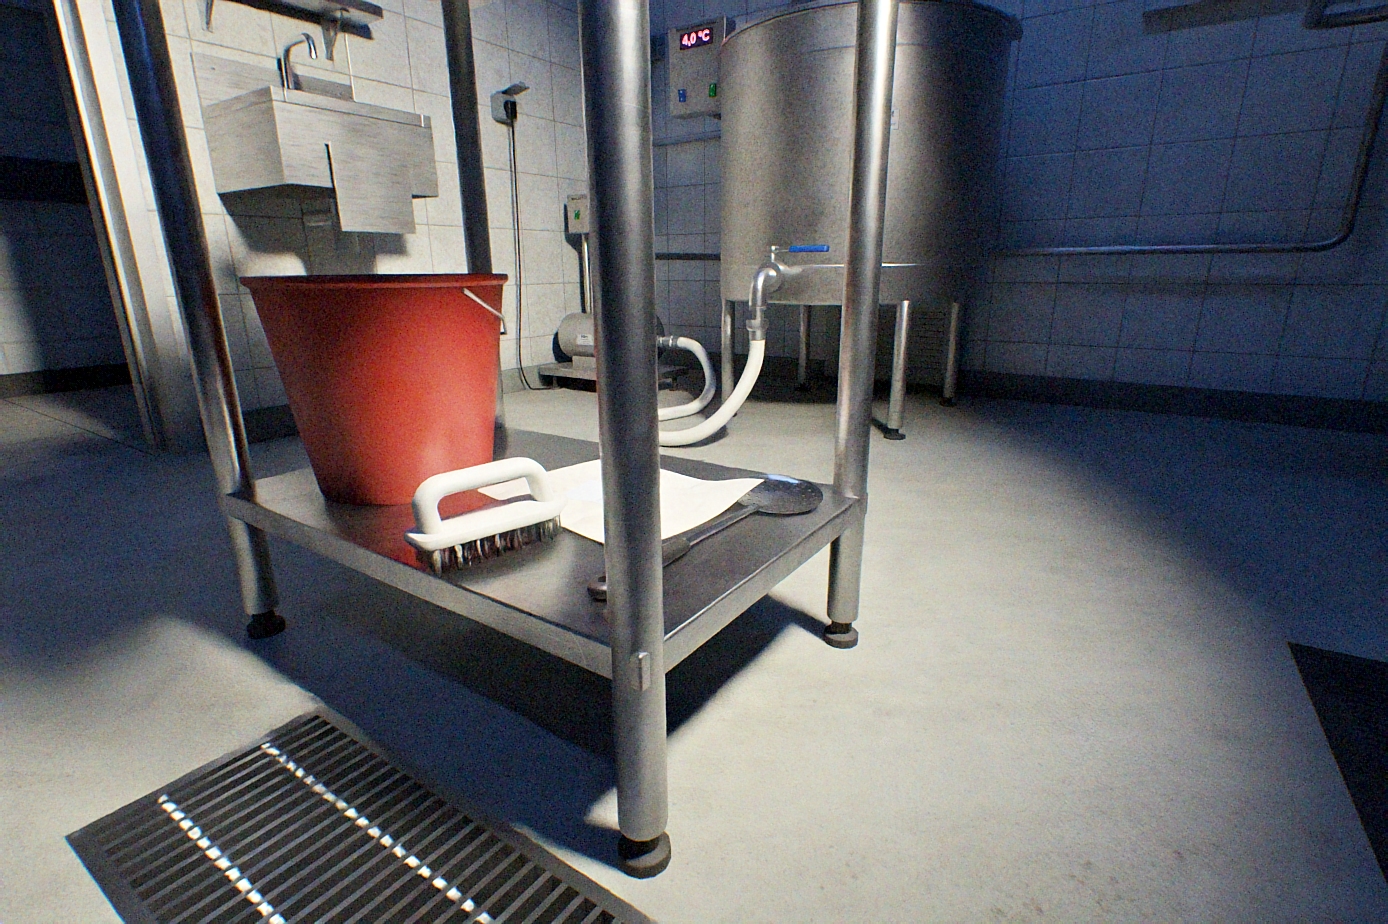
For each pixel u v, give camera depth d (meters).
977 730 0.697
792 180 1.742
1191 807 0.596
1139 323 2.141
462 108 1.006
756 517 0.732
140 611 0.955
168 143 0.721
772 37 1.692
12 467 1.663
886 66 0.669
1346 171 1.805
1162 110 1.988
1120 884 0.523
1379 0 1.702
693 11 2.739
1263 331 1.977
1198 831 0.571
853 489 0.790
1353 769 0.636
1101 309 2.190
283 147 1.519
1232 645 0.848
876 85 0.672
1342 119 1.787
